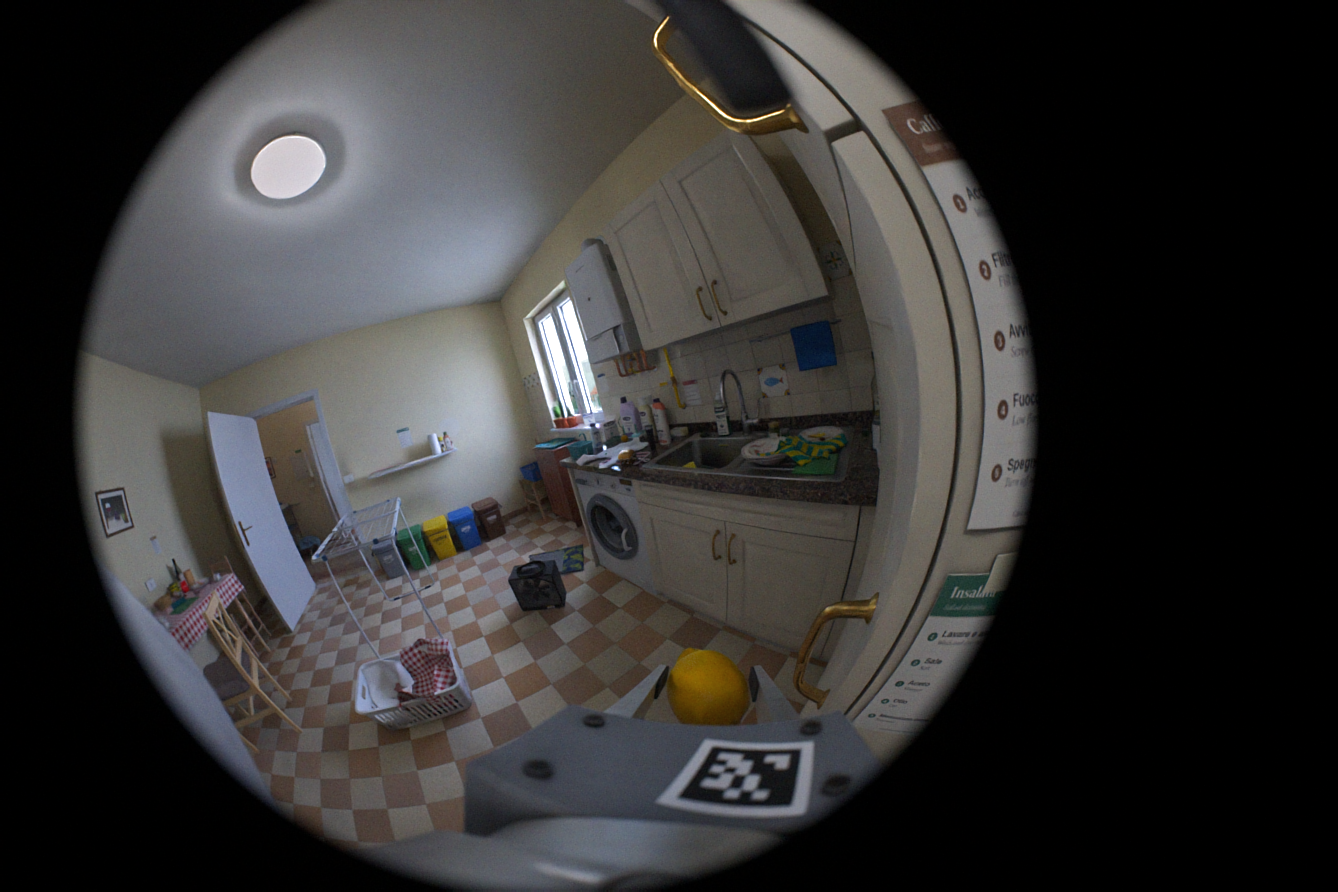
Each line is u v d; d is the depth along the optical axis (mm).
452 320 3213
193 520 1078
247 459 1727
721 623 1044
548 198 1681
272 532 1796
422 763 502
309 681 852
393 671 965
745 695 80
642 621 1280
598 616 1428
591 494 1765
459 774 475
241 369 1917
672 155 1039
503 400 3468
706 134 822
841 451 635
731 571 897
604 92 775
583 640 1263
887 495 148
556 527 2836
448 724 762
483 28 322
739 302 856
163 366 805
